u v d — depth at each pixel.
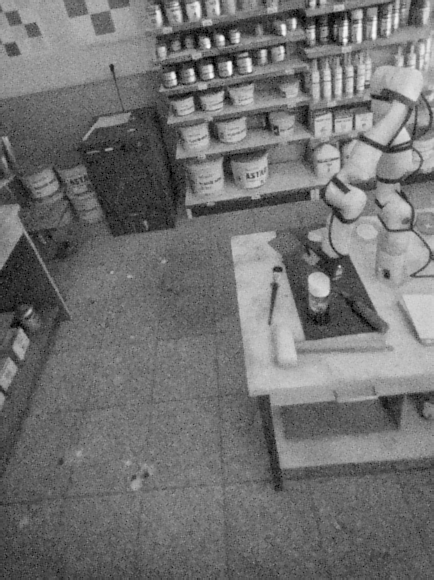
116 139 2.477
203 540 1.352
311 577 1.232
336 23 2.395
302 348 1.095
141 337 2.119
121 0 2.555
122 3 2.565
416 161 2.800
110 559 1.356
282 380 1.056
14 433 1.792
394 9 2.355
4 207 1.879
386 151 1.016
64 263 2.724
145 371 1.939
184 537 1.368
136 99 2.934
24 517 1.507
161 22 2.333
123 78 2.849
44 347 2.179
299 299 1.270
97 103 2.949
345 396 1.098
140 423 1.725
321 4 2.261
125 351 2.061
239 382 1.803
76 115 3.000
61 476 1.604
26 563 1.391
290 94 2.567
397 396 1.311
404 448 1.312
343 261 1.048
